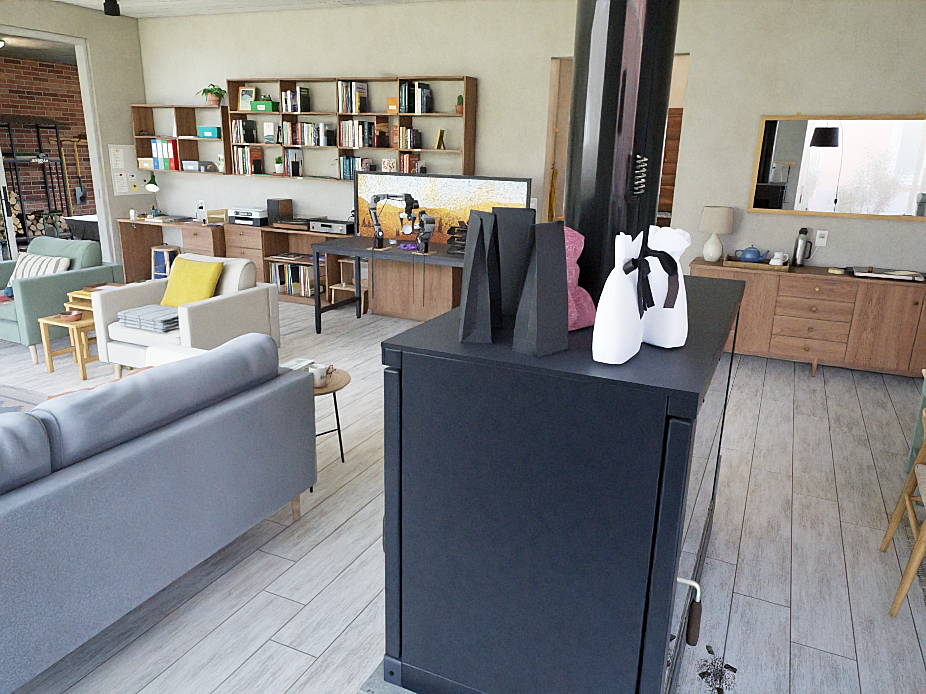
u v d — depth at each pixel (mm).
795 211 5461
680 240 1436
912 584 2825
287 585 2701
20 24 6671
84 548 2083
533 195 6349
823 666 2361
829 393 5020
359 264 6650
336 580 2738
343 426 4211
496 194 5931
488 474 1461
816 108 5261
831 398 4919
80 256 5461
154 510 2303
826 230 5429
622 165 1681
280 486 2904
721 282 2269
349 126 6707
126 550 2225
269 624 2484
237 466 2643
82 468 2091
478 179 5934
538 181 6297
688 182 5764
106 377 4959
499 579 1515
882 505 3447
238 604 2586
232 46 7335
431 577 1595
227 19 7279
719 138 5587
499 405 1409
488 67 6236
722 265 5449
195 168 7621
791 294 5238
